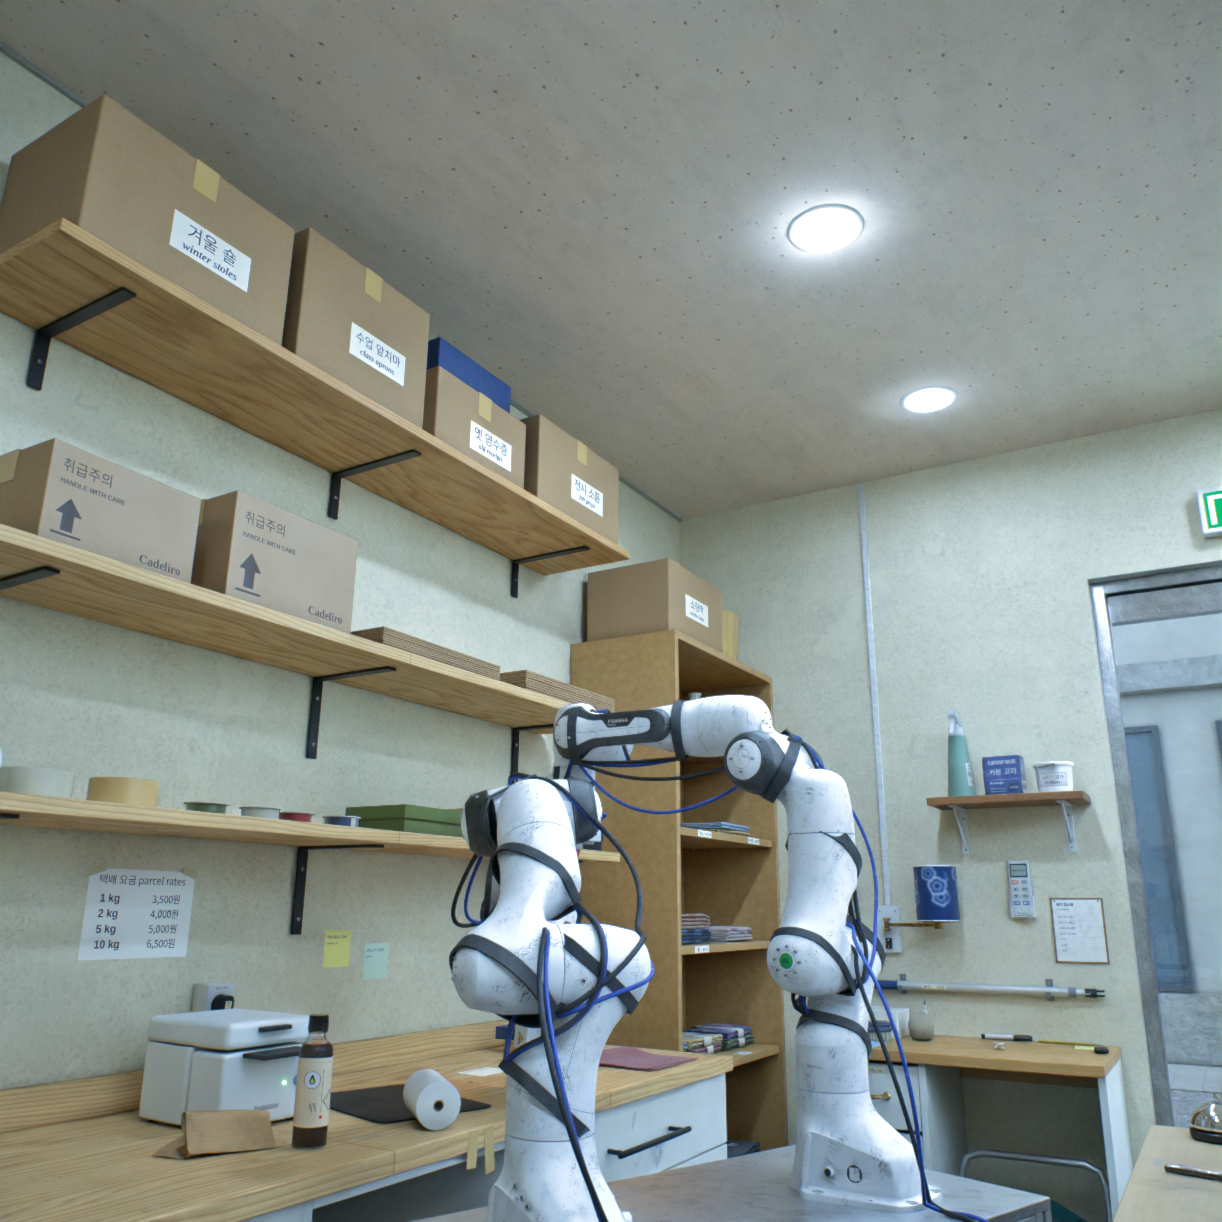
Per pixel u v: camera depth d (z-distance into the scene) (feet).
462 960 4.047
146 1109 5.205
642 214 7.146
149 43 5.729
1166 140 6.379
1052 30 5.587
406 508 8.256
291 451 7.231
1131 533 9.952
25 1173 4.186
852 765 10.860
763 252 7.548
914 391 9.528
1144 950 9.175
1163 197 6.895
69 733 5.566
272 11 5.521
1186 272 7.708
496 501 8.097
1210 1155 4.410
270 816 5.846
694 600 10.341
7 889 5.163
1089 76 5.895
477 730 8.690
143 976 5.741
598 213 7.140
